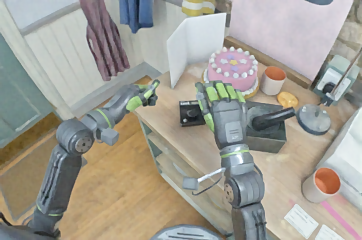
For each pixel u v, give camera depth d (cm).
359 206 47.4
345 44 68.6
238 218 37.8
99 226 128.5
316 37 62.3
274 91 71.2
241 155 38.9
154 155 116.9
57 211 41.4
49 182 39.0
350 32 63.7
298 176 55.8
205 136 64.6
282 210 50.5
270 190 53.9
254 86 67.3
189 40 74.8
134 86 49.0
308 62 70.6
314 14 57.8
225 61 65.9
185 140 64.0
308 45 66.5
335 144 53.3
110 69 170.5
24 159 156.7
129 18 123.6
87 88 172.2
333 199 50.9
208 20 70.2
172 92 75.7
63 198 42.6
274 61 80.2
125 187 145.1
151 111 70.8
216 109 40.1
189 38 74.1
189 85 77.5
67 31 129.4
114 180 148.2
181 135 65.0
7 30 100.8
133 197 140.8
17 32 106.0
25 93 136.2
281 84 68.8
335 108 69.8
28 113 148.5
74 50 142.1
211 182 58.0
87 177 149.5
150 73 203.9
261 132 60.2
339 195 51.4
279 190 53.8
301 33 65.7
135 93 48.6
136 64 196.7
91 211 134.5
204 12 99.2
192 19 68.0
